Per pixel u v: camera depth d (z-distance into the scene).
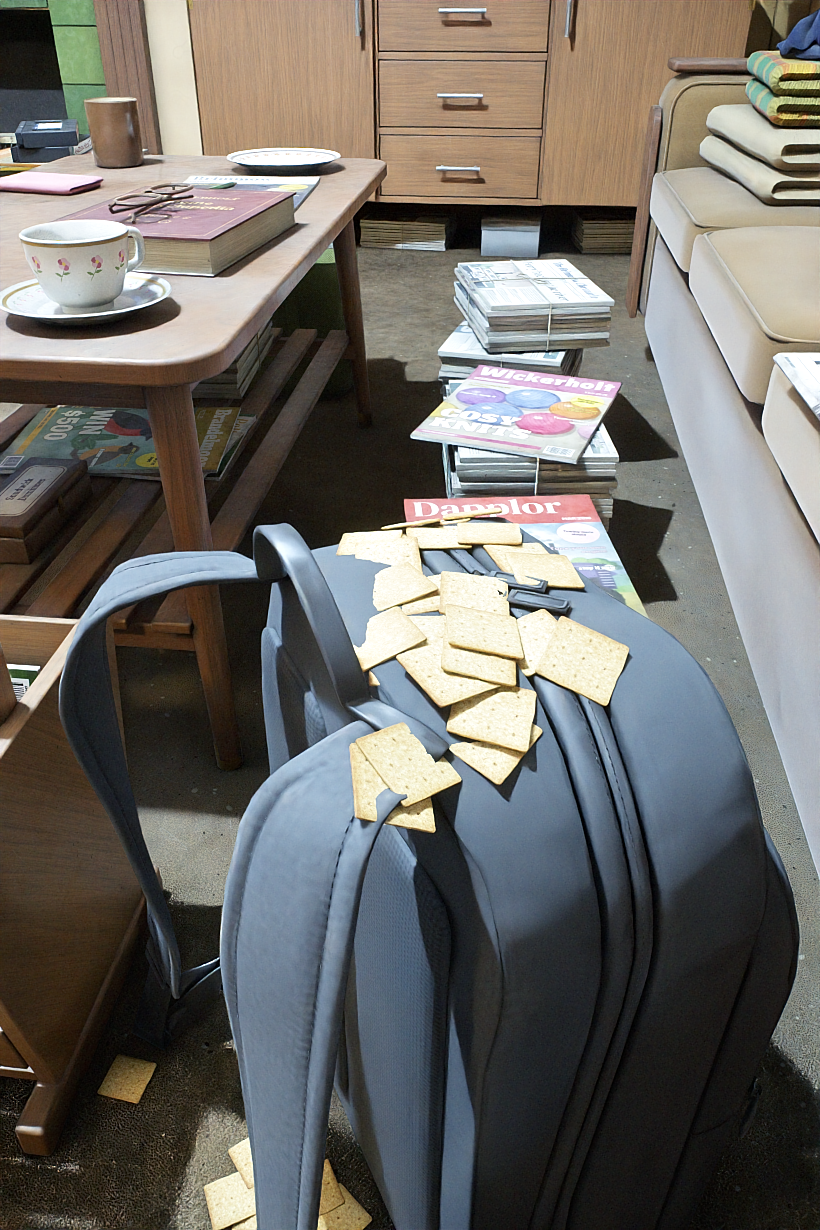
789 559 0.856
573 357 1.600
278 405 1.872
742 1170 0.656
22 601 1.269
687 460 1.365
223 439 1.251
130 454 1.209
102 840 0.724
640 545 1.397
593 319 1.463
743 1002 0.457
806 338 0.921
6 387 0.836
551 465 1.149
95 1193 0.643
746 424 1.047
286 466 1.631
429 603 0.437
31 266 0.772
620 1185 0.501
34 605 0.933
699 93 1.743
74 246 0.747
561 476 1.162
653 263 1.865
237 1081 0.709
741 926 0.410
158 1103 0.695
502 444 1.162
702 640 1.192
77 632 0.468
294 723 0.509
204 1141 0.672
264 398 1.409
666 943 0.395
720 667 1.145
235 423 1.306
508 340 1.458
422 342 2.209
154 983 0.706
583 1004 0.388
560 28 2.514
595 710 0.395
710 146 1.667
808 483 0.743
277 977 0.353
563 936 0.368
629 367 2.061
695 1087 0.480
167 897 0.854
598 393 1.310
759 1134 0.676
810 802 0.761
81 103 2.880
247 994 0.370
